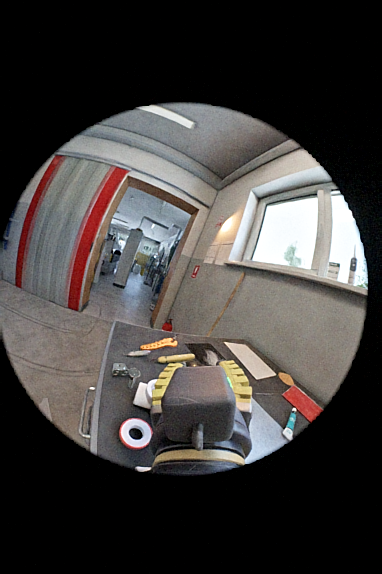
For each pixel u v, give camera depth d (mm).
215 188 1728
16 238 772
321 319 347
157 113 572
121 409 133
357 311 188
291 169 520
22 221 753
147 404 144
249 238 1165
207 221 1817
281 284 607
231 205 1304
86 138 701
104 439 72
